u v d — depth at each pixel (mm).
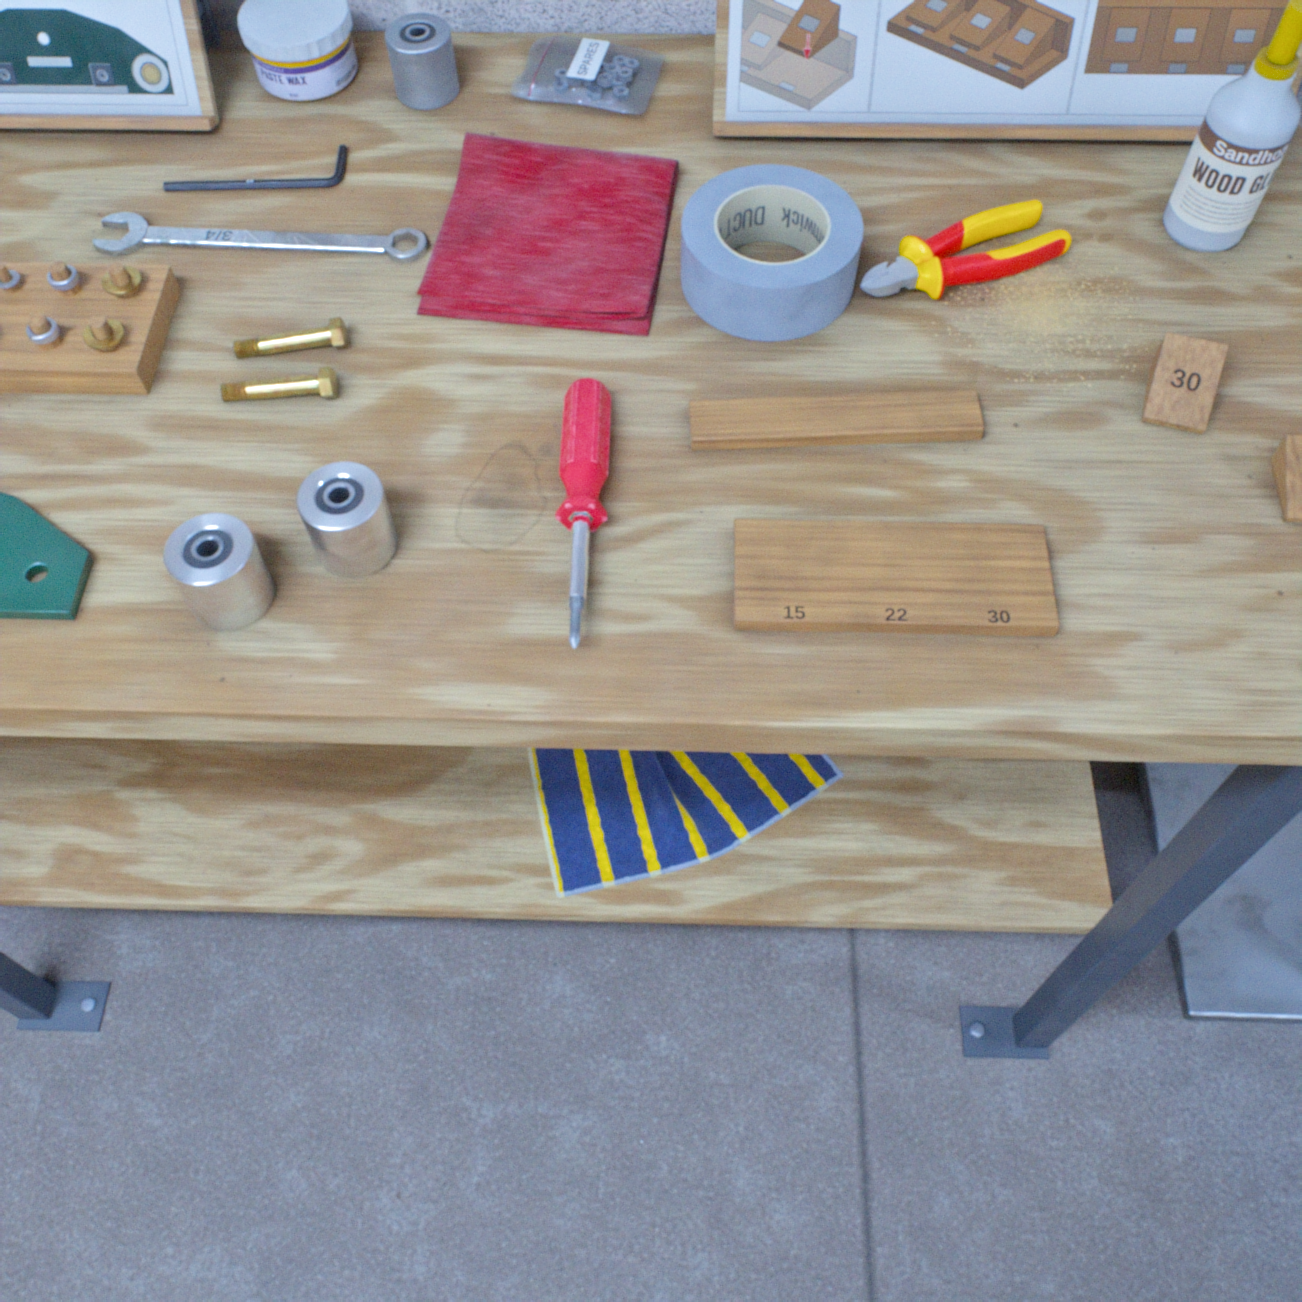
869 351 868
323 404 848
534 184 945
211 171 971
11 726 753
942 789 1352
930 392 832
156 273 880
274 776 1369
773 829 1331
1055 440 825
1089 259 911
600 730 733
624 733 736
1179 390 826
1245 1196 1419
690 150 978
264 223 940
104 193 960
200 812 1348
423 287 893
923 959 1562
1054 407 840
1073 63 944
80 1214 1423
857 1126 1462
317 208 948
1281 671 735
